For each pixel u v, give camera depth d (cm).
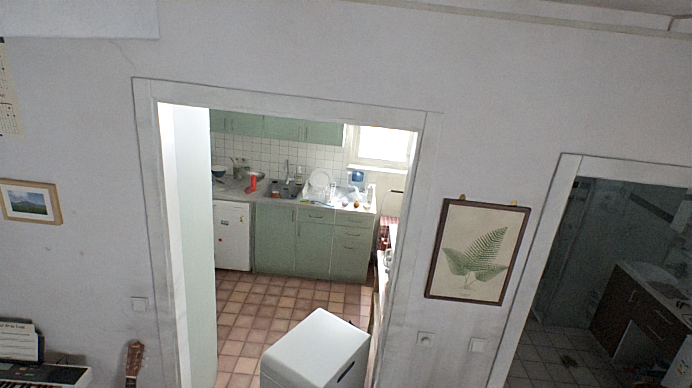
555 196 154.0
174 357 193.3
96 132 152.1
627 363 338.4
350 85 142.0
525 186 154.5
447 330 183.1
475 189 155.7
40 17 87.2
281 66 140.3
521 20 131.1
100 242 171.1
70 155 156.1
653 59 135.3
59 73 144.0
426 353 188.8
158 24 135.8
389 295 176.7
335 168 416.5
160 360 196.3
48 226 168.9
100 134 152.3
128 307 184.2
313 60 139.1
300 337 209.5
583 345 357.5
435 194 157.1
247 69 141.1
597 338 357.7
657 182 150.4
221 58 139.9
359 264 394.6
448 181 154.8
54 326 190.1
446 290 172.8
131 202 163.1
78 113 149.4
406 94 142.5
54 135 153.1
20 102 148.6
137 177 158.7
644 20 130.8
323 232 382.0
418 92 142.1
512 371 318.0
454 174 153.6
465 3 130.6
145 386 203.6
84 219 167.0
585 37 133.3
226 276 396.4
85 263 175.6
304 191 387.5
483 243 163.2
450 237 162.7
